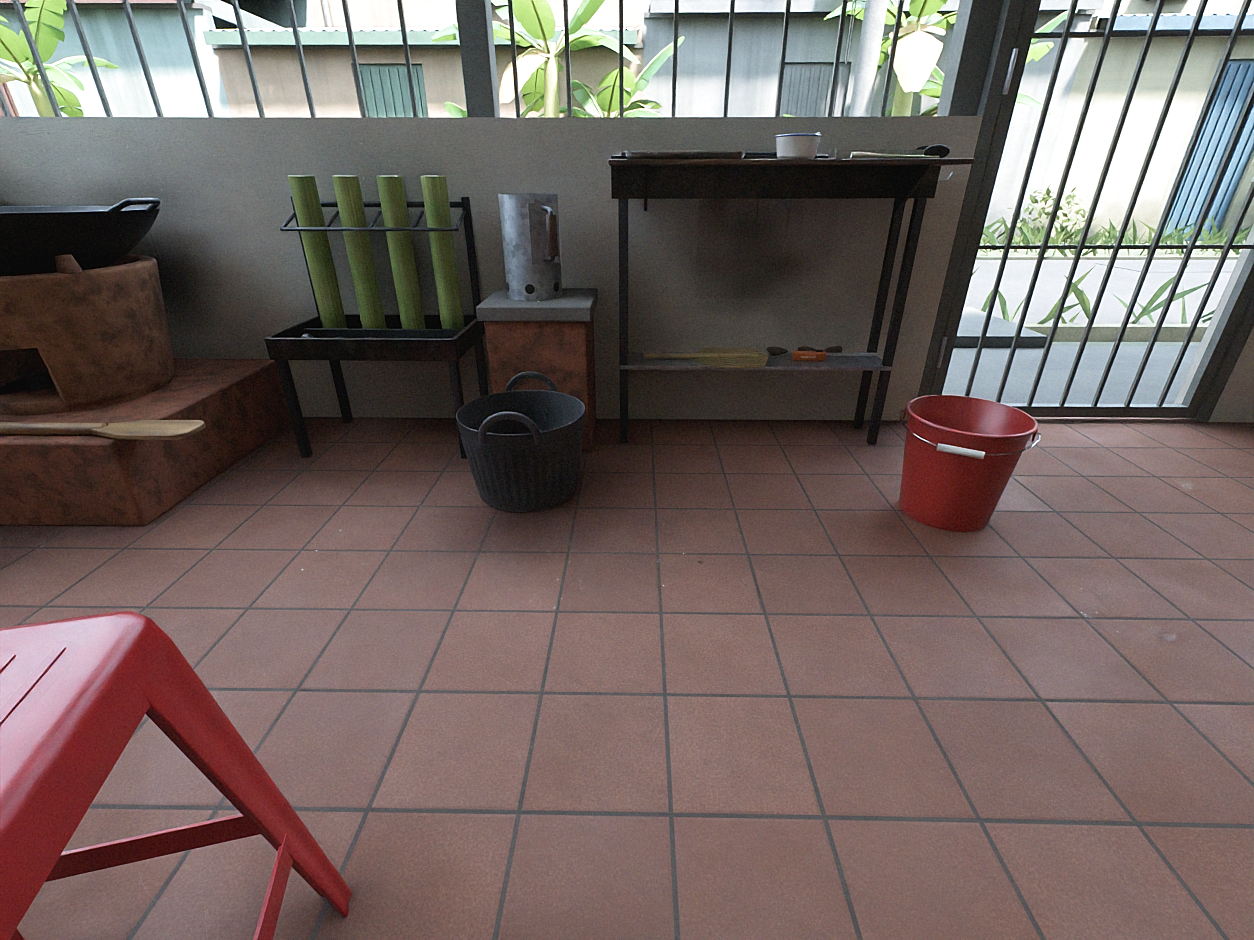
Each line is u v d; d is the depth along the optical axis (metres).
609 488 1.582
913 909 0.671
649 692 0.953
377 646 1.048
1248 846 0.736
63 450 1.320
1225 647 1.046
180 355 1.970
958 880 0.699
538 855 0.724
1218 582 1.214
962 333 3.039
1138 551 1.315
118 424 1.351
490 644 1.052
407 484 1.604
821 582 1.213
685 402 2.012
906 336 1.899
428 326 1.875
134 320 1.520
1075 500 1.523
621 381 1.764
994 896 0.684
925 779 0.816
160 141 1.689
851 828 0.754
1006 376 1.961
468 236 1.742
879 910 0.670
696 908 0.672
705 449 1.811
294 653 1.033
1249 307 1.843
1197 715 0.914
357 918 0.663
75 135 1.686
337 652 1.035
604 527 1.405
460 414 1.487
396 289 1.740
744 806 0.781
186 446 1.531
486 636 1.070
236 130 1.673
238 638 1.067
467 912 0.668
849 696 0.946
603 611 1.132
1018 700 0.939
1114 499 1.528
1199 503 1.509
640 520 1.434
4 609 1.140
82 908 0.674
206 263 1.836
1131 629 1.088
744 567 1.260
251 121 1.662
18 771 0.318
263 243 1.807
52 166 1.723
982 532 1.385
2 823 0.297
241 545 1.337
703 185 1.521
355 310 1.893
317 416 2.059
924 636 1.070
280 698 0.943
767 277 1.825
